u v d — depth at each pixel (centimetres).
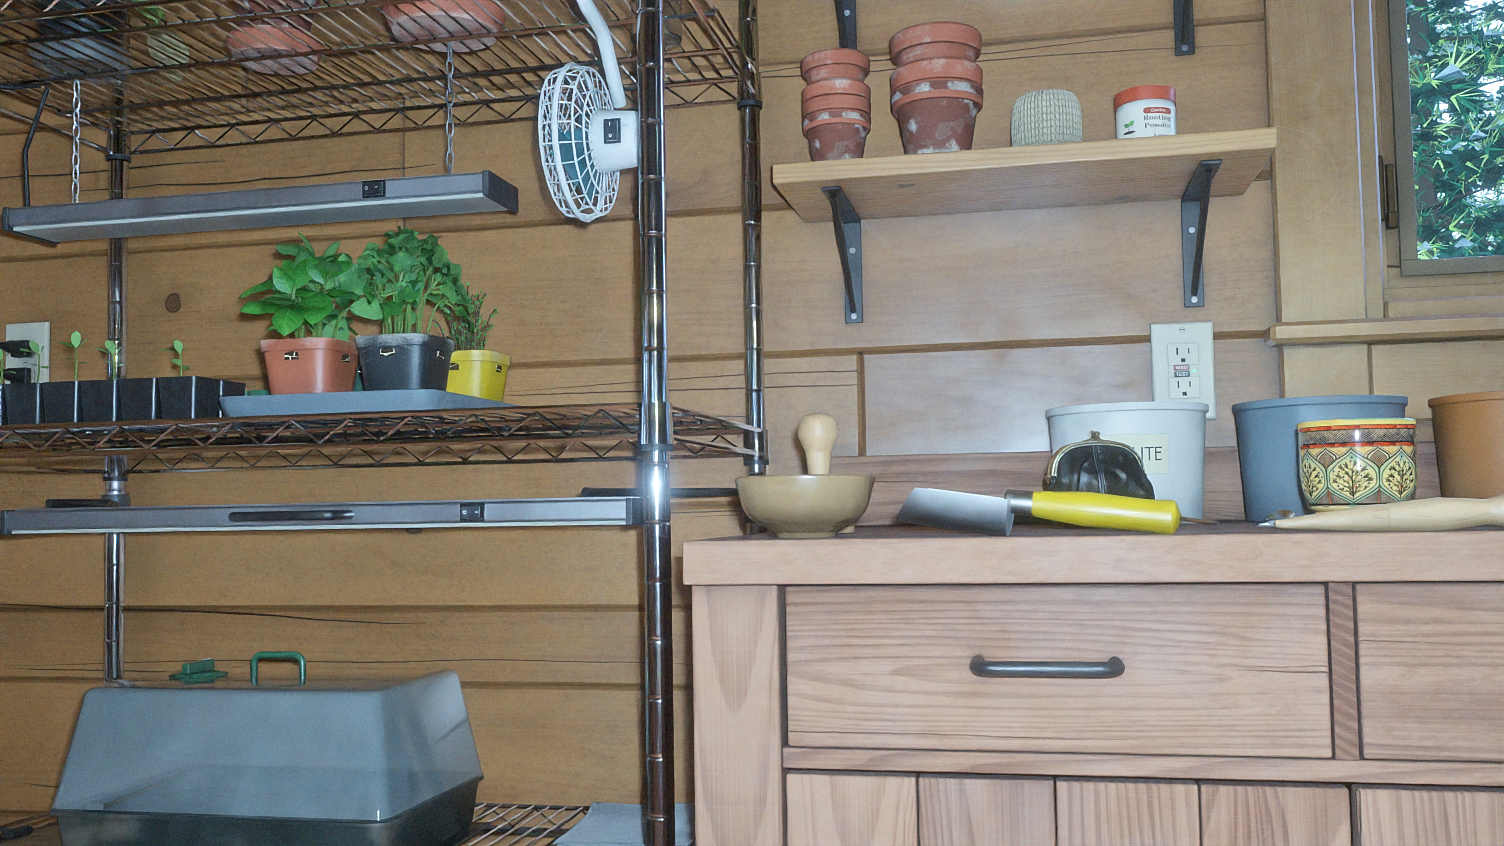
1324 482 104.1
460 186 138.4
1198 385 149.7
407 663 169.5
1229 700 93.3
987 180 141.1
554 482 166.6
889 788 98.2
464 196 138.9
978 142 157.3
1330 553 89.8
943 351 157.0
